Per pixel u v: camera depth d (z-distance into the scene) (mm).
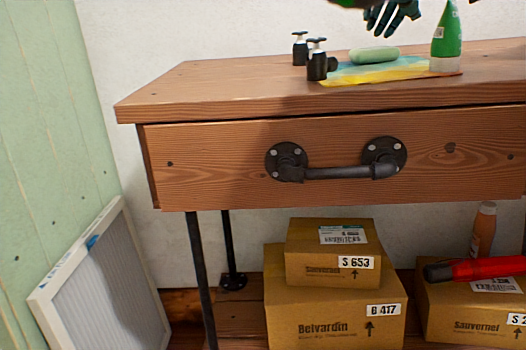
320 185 595
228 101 551
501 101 532
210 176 598
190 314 1260
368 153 563
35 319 718
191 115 563
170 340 1224
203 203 619
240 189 605
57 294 757
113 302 946
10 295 660
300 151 567
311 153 573
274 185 599
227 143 574
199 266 745
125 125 1016
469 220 1079
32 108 735
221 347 924
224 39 913
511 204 1052
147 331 1107
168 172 599
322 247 843
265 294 855
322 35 898
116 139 1033
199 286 767
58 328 737
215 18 895
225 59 905
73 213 857
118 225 1019
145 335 1092
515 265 887
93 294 875
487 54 709
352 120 549
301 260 839
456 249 1120
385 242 1123
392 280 868
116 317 946
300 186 597
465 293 872
